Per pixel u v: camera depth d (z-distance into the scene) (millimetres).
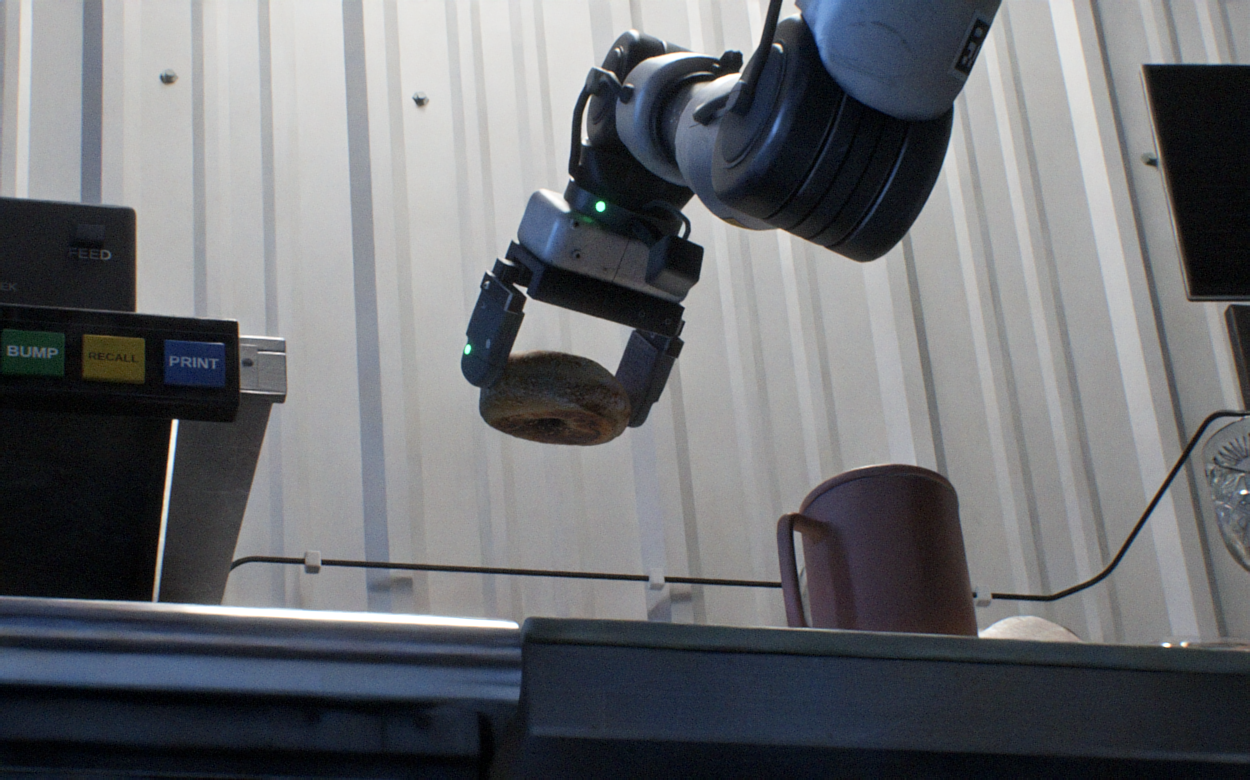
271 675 1551
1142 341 2918
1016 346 2903
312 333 2738
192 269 2746
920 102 1531
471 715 1583
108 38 2840
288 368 2708
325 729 1583
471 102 2910
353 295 2769
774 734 1616
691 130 1656
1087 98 3070
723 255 2881
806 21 1539
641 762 1620
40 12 2860
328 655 1557
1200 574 2790
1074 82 3087
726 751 1617
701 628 1635
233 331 2179
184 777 1593
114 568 2426
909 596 1713
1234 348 2928
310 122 2861
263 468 2653
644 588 2673
